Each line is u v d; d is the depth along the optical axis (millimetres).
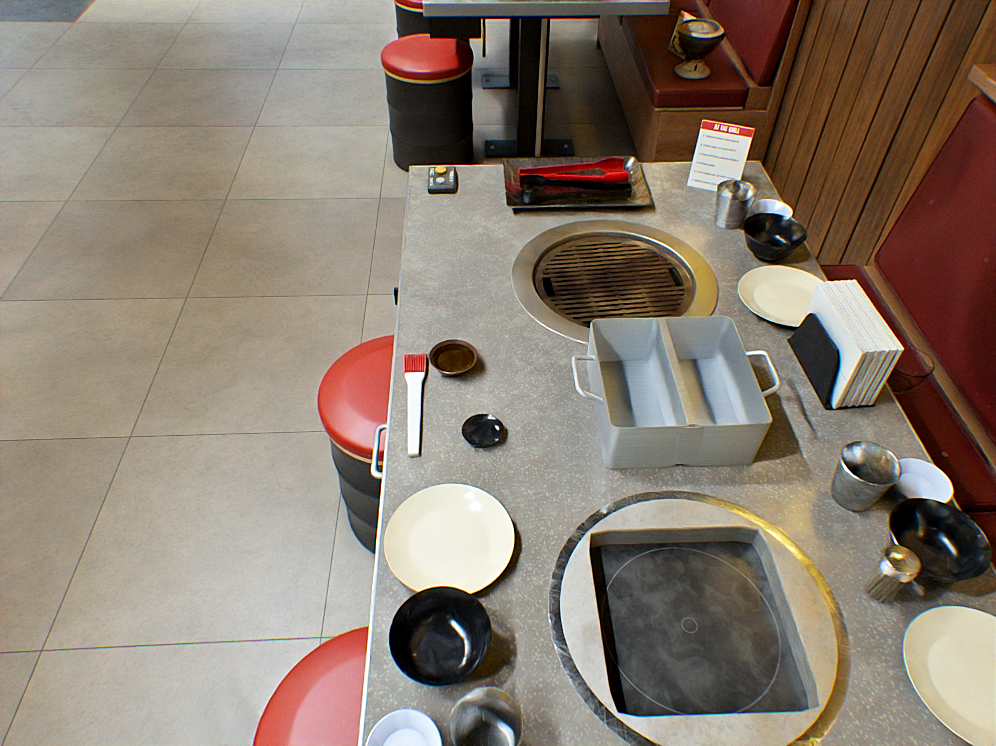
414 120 2857
